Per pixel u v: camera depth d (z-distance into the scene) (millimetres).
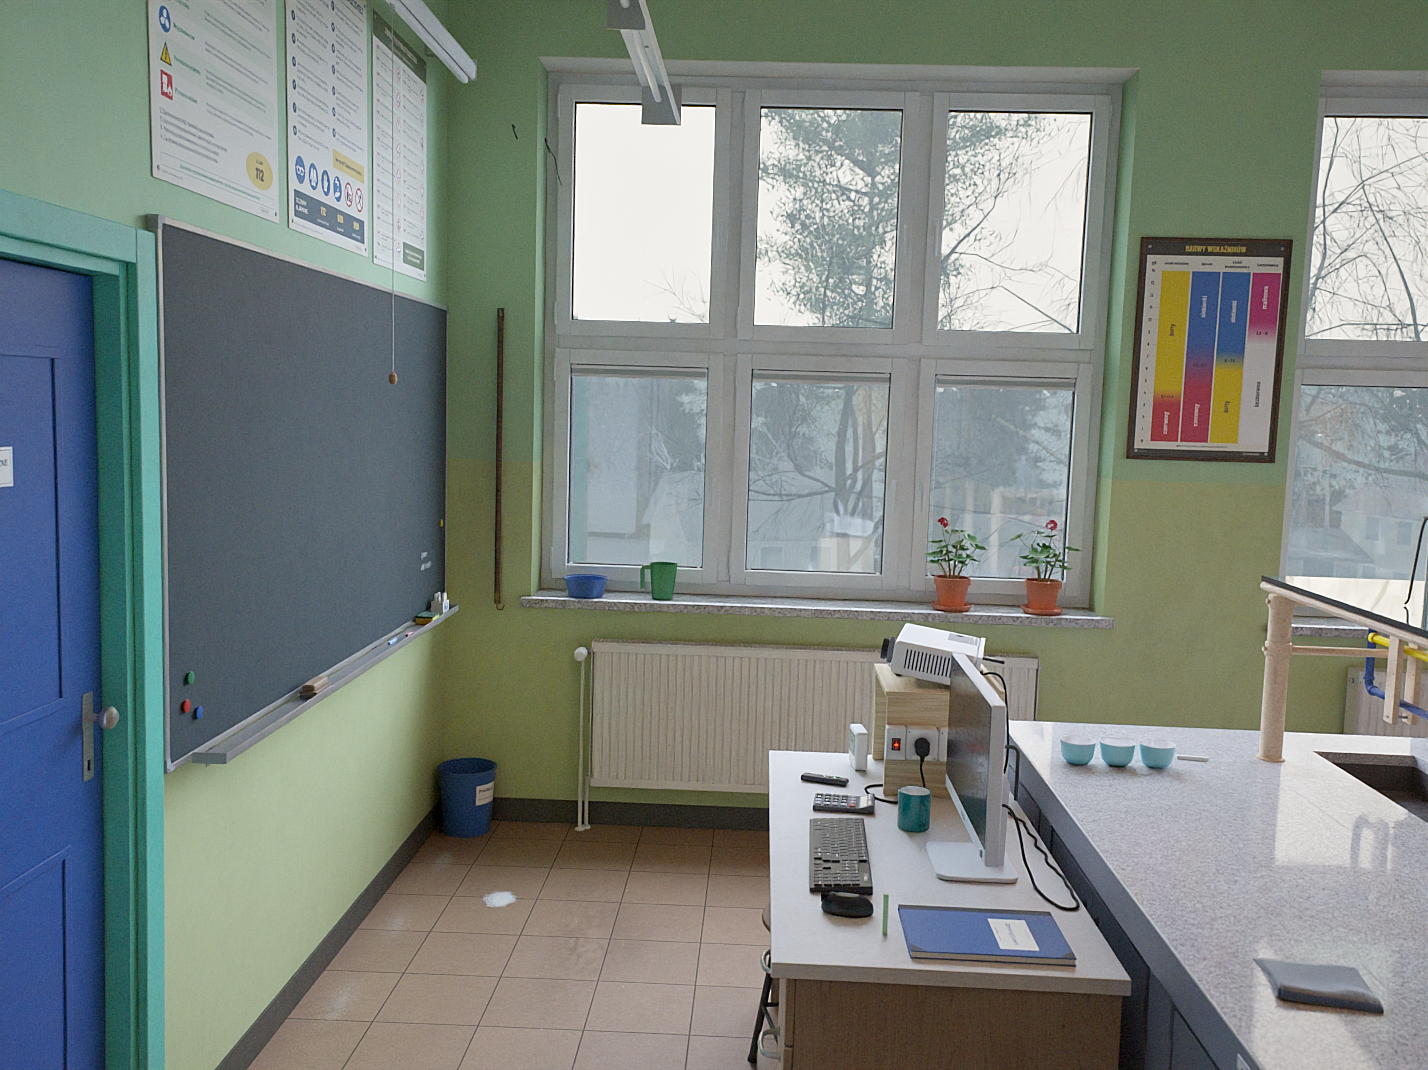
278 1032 3468
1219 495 4998
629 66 5009
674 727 5051
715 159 5126
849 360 5190
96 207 2418
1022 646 5087
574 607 5084
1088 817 2775
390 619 4329
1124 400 4973
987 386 5184
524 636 5155
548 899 4425
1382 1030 1856
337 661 3800
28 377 2299
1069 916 2525
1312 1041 1814
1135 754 3307
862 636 5106
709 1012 3642
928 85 5089
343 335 3756
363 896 4193
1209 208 4887
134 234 2518
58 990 2478
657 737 5058
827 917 2478
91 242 2363
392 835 4526
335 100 3683
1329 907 2314
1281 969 2027
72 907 2513
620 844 4992
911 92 5073
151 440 2611
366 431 4000
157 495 2644
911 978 2266
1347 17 4800
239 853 3186
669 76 5121
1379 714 4940
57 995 2475
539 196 5032
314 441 3544
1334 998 1923
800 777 3380
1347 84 5011
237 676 3078
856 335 5178
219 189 2933
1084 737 3236
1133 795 2948
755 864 4820
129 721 2605
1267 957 2088
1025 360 5187
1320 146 5040
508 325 5027
